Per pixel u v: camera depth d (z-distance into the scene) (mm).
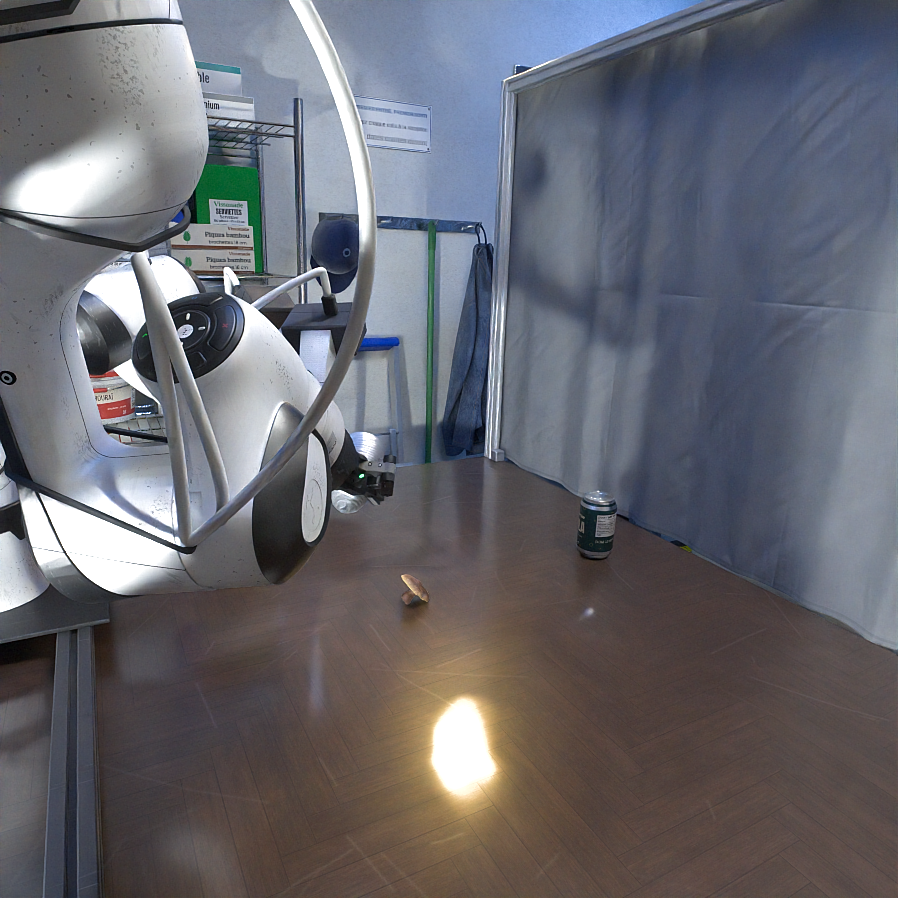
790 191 992
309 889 551
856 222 924
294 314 606
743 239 1088
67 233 281
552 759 709
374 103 2108
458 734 743
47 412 361
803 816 639
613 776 687
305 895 546
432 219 2302
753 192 1060
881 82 869
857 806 651
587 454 1489
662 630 970
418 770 688
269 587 1064
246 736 729
